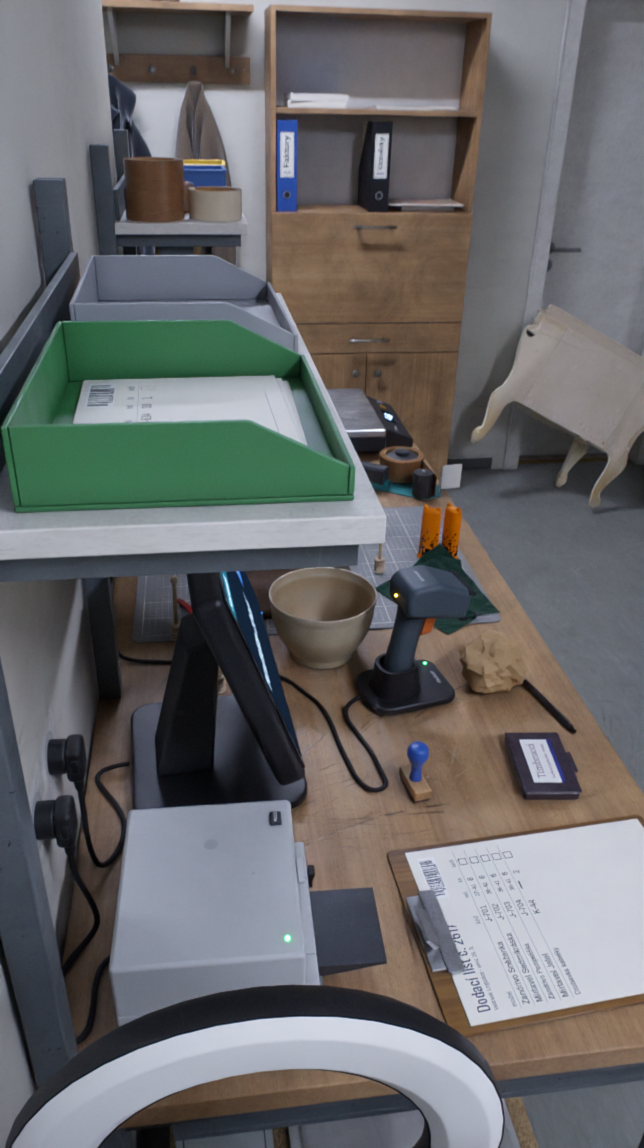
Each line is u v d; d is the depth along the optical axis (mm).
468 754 1124
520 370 3566
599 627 2974
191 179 1692
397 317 3495
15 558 460
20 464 456
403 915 902
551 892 927
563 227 3817
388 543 1638
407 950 865
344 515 477
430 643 1349
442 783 1076
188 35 3157
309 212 3269
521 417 4083
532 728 1173
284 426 578
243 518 471
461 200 3413
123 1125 735
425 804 1044
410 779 1054
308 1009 415
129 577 1510
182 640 999
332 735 1152
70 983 826
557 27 3305
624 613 3058
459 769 1099
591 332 3528
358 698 1208
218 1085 744
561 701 1227
